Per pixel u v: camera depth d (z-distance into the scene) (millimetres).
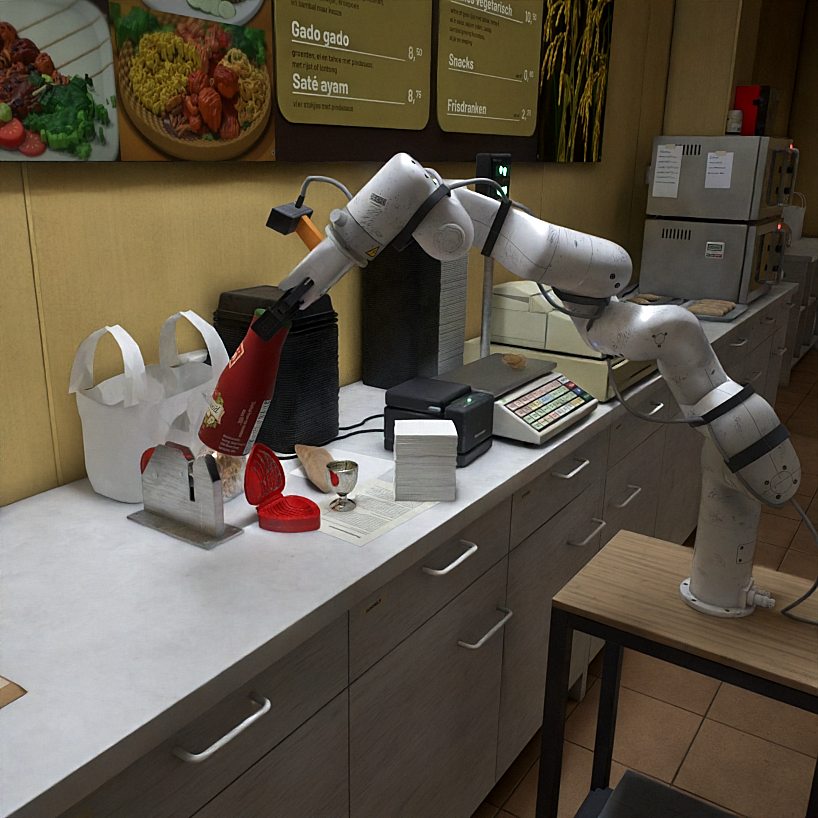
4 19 1264
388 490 1525
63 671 984
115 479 1431
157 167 1576
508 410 1762
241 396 1137
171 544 1304
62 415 1498
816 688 1191
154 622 1089
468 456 1646
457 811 1738
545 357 2133
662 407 2521
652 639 1323
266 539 1326
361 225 1060
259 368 1137
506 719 1883
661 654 1322
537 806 1542
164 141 1551
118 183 1510
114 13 1417
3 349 1382
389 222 1060
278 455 1692
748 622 1352
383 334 2134
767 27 5382
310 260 1070
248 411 1148
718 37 3760
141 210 1563
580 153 3171
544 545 1888
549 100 2868
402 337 2101
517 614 1824
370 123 2050
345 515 1417
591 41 3072
